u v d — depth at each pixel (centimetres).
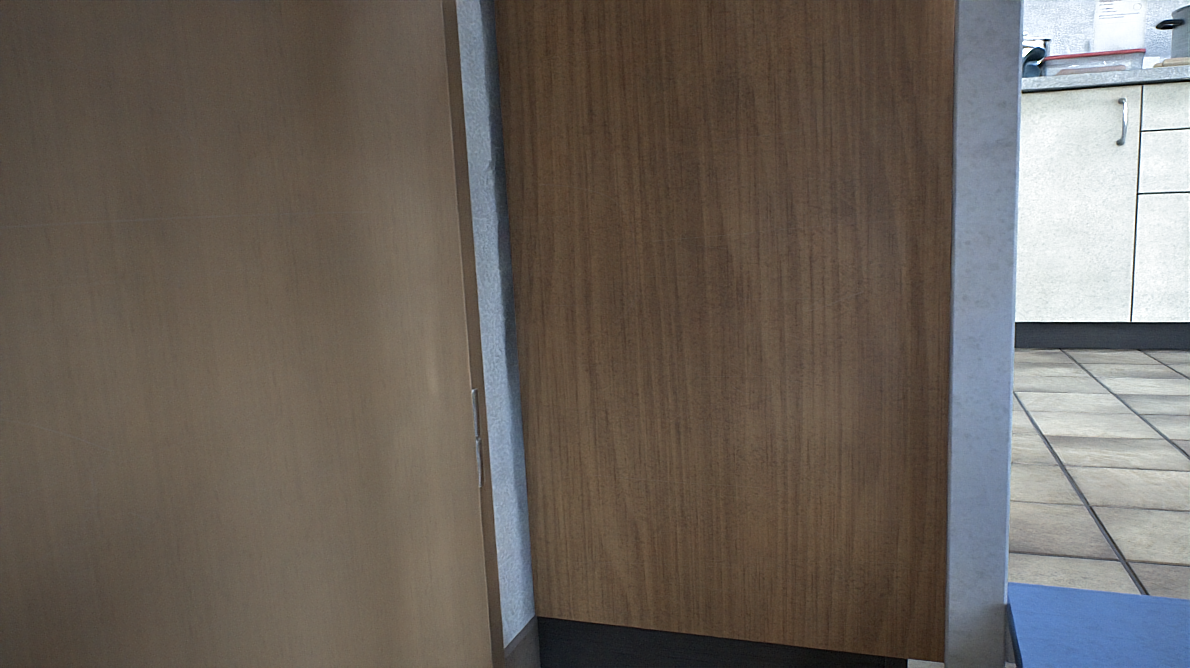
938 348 60.3
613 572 70.9
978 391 47.9
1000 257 46.4
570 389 69.4
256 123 38.6
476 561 59.0
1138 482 130.2
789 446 64.7
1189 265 234.8
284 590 40.4
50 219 29.2
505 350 71.0
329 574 43.7
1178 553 103.4
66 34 29.8
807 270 62.1
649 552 69.7
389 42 48.7
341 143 44.5
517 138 67.2
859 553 64.4
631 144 64.5
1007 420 47.7
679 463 67.6
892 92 58.5
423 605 52.4
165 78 33.8
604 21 63.6
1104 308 242.8
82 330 30.4
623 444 68.8
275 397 39.8
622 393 68.1
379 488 47.9
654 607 70.3
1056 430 162.1
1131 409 177.1
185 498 34.8
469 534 58.0
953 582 50.1
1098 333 250.7
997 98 45.2
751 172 62.2
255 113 38.5
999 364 47.3
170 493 34.1
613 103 64.4
